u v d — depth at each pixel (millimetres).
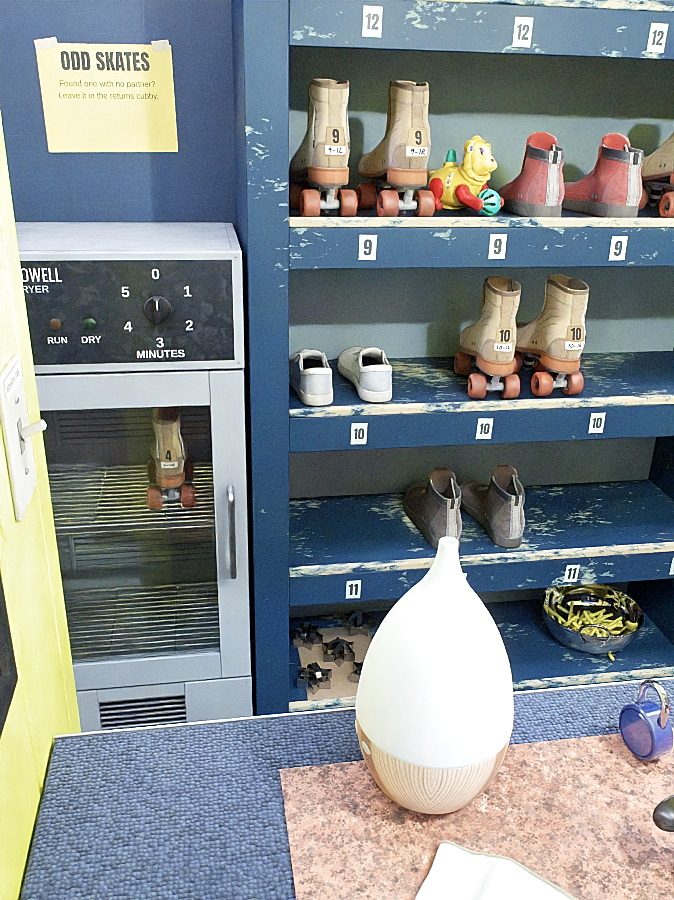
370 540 2005
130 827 635
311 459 2173
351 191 1601
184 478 1826
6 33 1686
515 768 698
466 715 597
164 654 1892
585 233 1643
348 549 1962
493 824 643
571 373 1781
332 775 686
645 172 1808
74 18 1695
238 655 1910
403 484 2249
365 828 636
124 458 2070
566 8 1470
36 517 702
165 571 2219
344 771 690
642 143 1982
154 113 1790
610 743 728
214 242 1633
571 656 2226
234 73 1732
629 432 1845
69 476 2065
